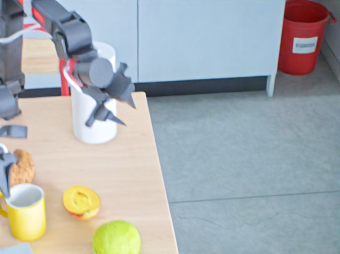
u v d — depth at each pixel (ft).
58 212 5.724
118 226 5.224
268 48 10.910
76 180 6.025
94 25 10.395
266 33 10.760
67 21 5.370
